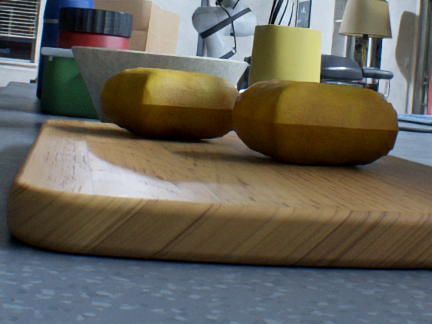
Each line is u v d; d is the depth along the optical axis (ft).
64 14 3.592
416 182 1.209
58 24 3.633
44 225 0.836
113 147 1.363
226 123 1.646
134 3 7.796
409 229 0.890
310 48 4.920
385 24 20.793
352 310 0.713
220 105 1.635
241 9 11.124
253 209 0.868
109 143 1.426
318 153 1.326
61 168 1.026
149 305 0.679
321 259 0.873
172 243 0.846
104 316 0.633
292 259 0.868
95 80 2.314
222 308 0.690
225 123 1.645
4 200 1.110
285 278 0.820
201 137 1.654
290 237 0.867
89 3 4.011
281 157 1.322
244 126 1.426
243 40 31.526
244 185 1.032
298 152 1.318
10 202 0.874
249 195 0.947
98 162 1.131
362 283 0.819
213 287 0.760
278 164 1.328
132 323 0.622
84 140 1.434
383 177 1.249
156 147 1.437
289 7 9.338
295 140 1.306
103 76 2.284
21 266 0.761
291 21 9.265
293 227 0.868
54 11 3.948
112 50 2.235
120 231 0.837
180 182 1.007
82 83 2.976
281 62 4.857
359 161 1.360
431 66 19.900
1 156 1.598
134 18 7.778
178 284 0.760
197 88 1.623
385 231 0.886
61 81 2.965
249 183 1.056
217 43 10.983
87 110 2.973
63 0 3.949
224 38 31.369
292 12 9.346
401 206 0.945
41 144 1.290
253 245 0.860
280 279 0.814
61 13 3.617
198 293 0.733
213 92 1.635
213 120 1.632
